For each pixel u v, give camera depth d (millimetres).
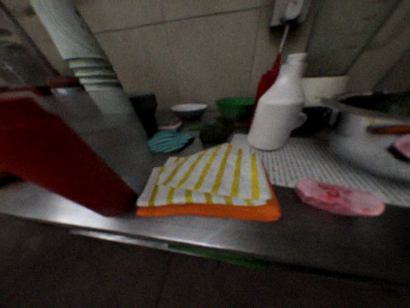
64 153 96
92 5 415
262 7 369
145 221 159
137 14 415
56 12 195
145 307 548
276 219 145
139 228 152
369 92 232
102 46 494
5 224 931
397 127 125
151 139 371
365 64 426
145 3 395
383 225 138
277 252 123
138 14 415
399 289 450
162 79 552
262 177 179
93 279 637
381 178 193
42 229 880
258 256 134
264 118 229
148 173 240
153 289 593
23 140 78
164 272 643
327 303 525
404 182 166
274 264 530
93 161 119
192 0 377
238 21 395
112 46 490
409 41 376
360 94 233
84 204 133
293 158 250
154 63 512
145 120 473
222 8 380
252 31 407
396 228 134
